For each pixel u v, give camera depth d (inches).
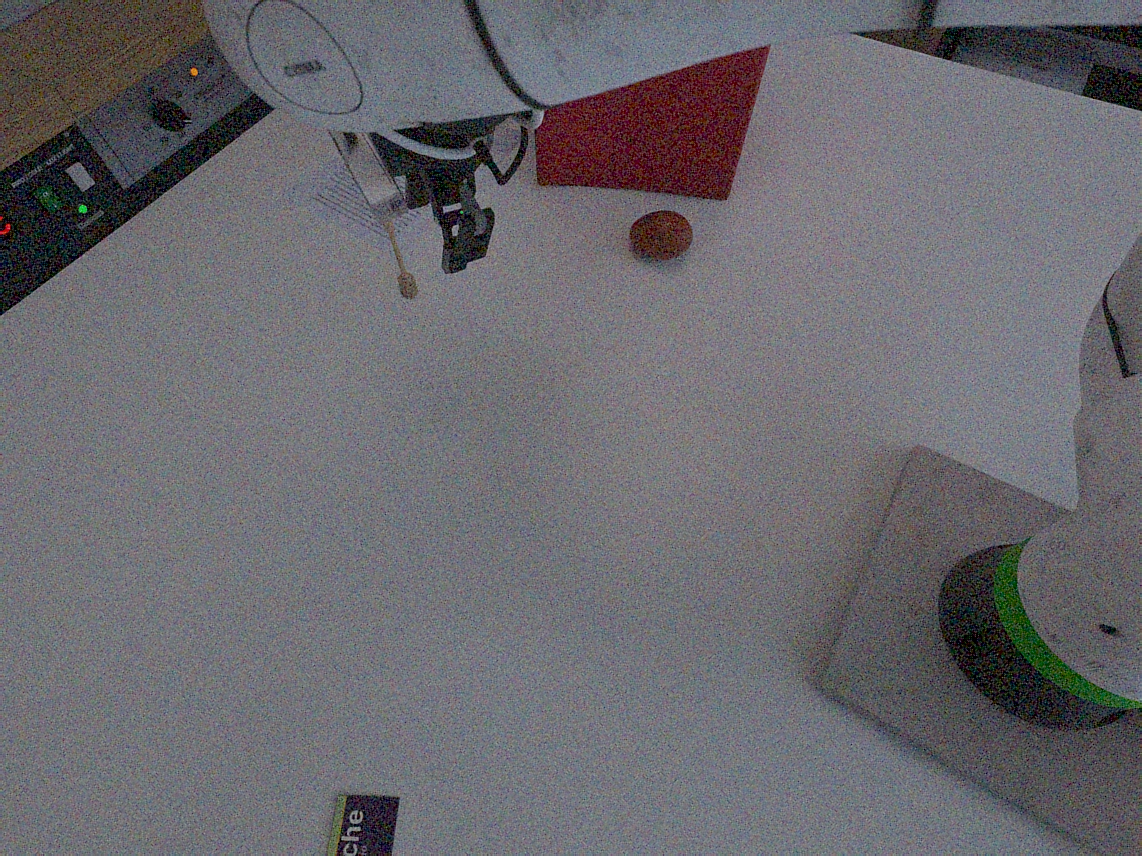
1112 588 15.80
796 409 27.37
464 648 22.84
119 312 30.85
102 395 28.52
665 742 21.23
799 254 31.72
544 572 24.12
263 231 33.34
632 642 22.81
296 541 24.96
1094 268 30.78
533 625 23.17
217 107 40.70
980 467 25.85
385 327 30.07
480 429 27.25
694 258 31.77
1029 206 32.90
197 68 38.57
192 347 29.73
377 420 27.58
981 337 28.99
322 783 20.88
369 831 20.10
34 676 22.76
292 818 20.43
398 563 24.43
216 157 36.27
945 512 24.20
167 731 21.77
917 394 27.60
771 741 21.18
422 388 28.34
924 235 32.12
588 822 20.18
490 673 22.40
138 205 39.30
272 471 26.49
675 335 29.46
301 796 20.72
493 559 24.42
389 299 30.91
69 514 25.75
